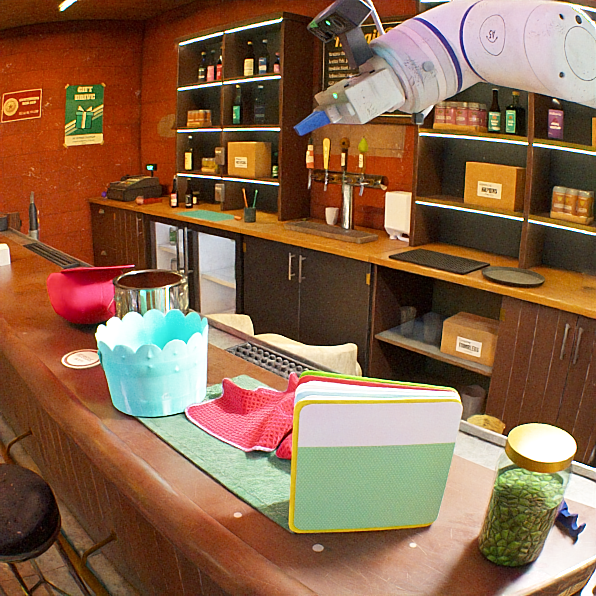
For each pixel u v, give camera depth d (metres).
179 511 0.590
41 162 4.523
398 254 2.653
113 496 1.480
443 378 3.228
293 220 3.642
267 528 0.603
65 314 1.168
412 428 0.553
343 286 2.872
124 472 0.664
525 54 0.399
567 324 1.990
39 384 0.890
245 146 3.715
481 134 2.461
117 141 5.061
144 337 0.965
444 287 3.111
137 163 5.292
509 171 2.416
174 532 0.573
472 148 2.789
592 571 0.439
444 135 2.618
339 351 2.343
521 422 2.259
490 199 2.522
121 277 1.063
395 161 3.185
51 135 4.524
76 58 4.463
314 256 2.980
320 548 0.570
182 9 4.380
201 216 3.763
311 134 3.605
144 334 0.964
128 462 0.678
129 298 0.991
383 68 0.488
